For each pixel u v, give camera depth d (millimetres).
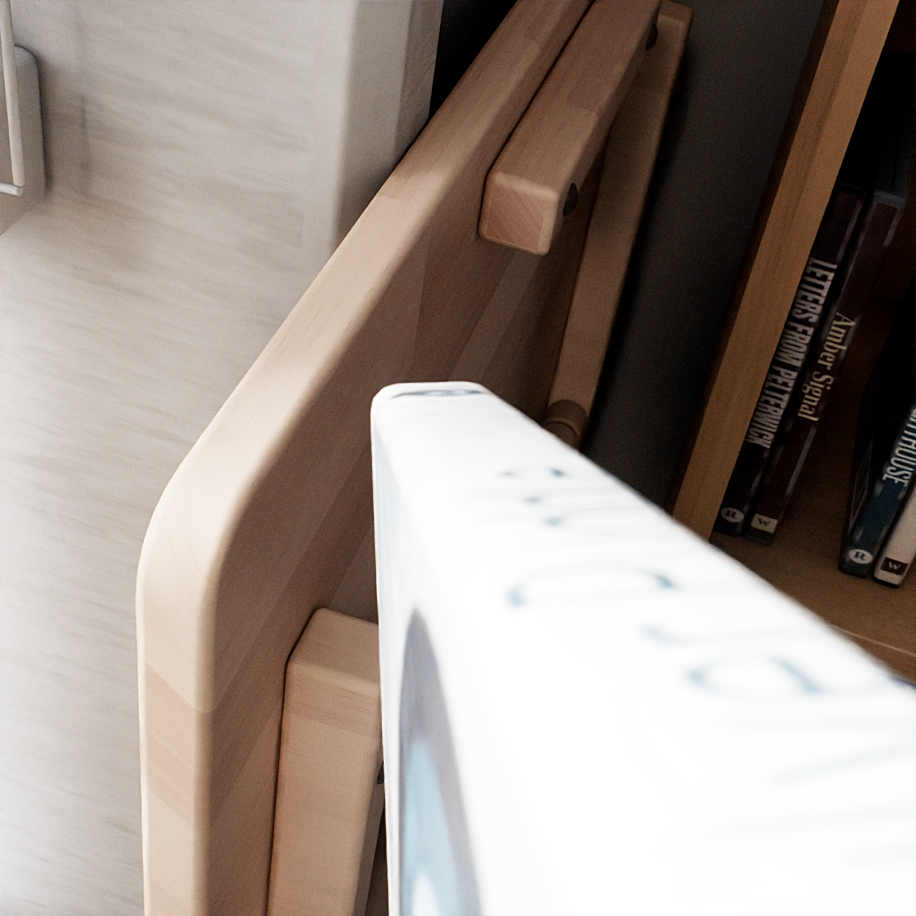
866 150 543
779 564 635
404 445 112
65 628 446
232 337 357
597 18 453
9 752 497
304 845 350
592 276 692
